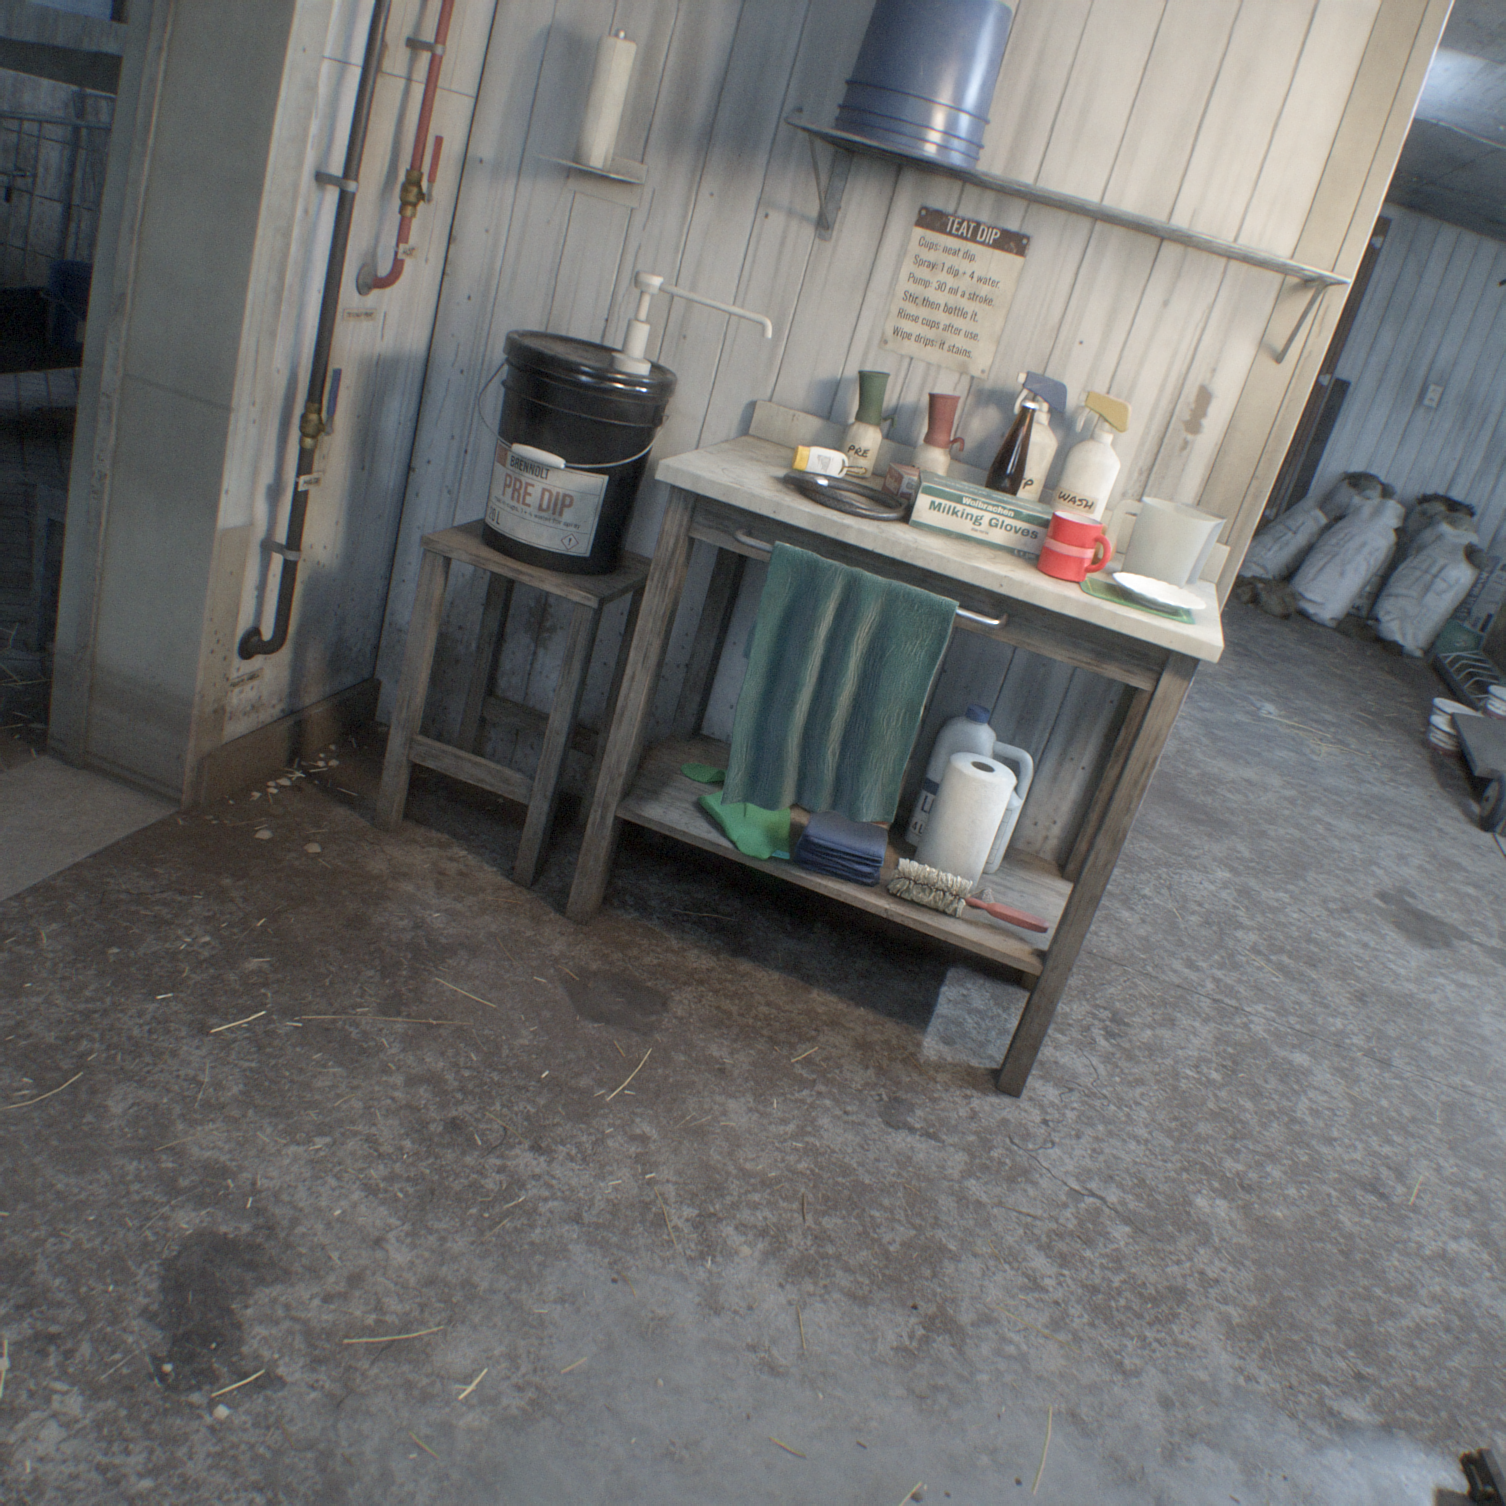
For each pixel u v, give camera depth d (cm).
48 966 200.6
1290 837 399.9
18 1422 132.7
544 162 260.9
